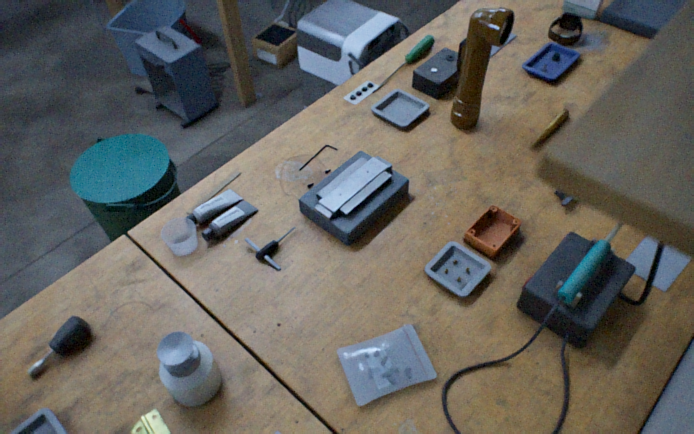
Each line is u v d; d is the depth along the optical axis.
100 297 0.713
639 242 0.726
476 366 0.622
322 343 0.654
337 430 0.587
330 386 0.619
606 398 0.594
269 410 0.605
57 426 0.591
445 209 0.781
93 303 0.708
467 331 0.655
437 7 2.852
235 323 0.678
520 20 1.092
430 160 0.847
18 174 2.183
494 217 0.761
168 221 0.792
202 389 0.586
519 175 0.817
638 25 1.025
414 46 1.017
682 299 0.668
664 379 0.605
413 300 0.686
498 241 0.736
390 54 1.038
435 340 0.649
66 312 0.701
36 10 3.039
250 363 0.642
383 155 0.859
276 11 2.905
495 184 0.807
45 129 2.358
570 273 0.642
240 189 0.827
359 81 0.987
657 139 0.255
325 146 0.876
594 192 0.246
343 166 0.805
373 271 0.718
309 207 0.758
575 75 0.968
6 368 0.654
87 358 0.657
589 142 0.256
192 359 0.567
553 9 1.113
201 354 0.588
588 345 0.635
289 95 2.428
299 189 0.821
